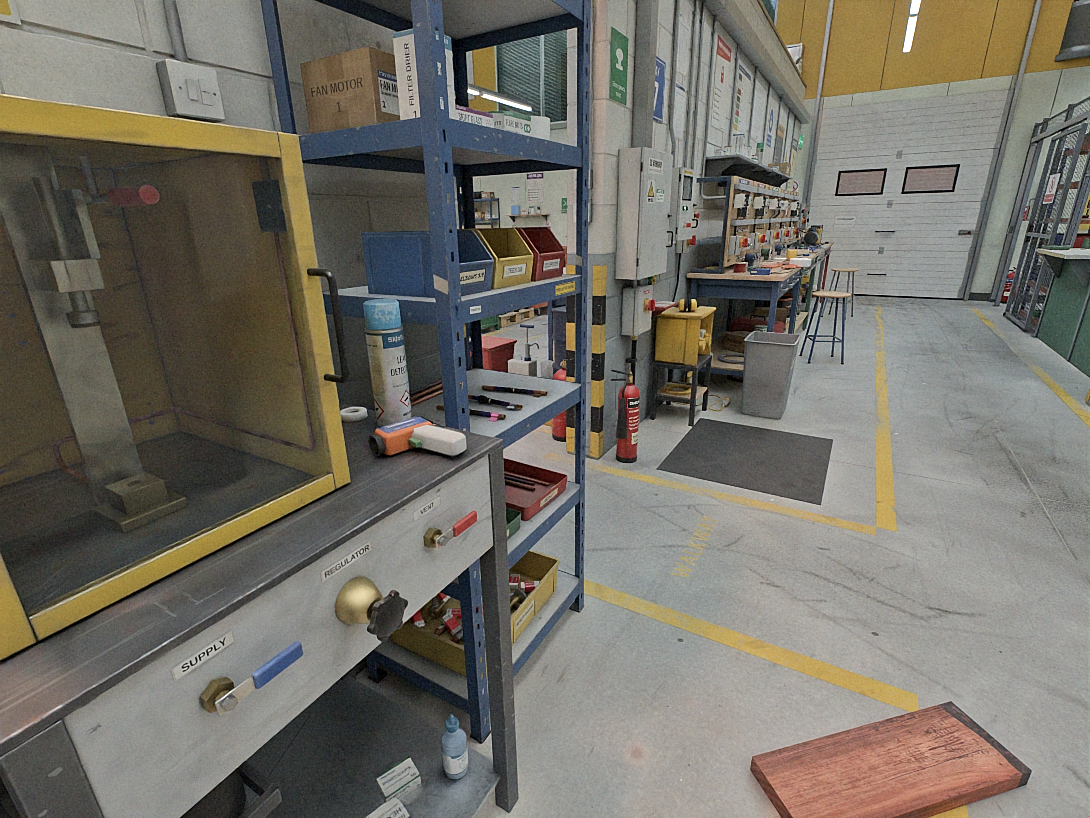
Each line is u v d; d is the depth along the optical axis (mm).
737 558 2114
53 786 437
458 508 870
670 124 3106
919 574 1998
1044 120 6829
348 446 928
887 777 1236
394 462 862
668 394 3543
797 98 6444
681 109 3269
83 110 465
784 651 1657
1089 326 4455
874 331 6150
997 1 7108
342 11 1229
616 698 1508
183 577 589
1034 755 1326
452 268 999
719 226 4542
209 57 1005
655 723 1430
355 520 695
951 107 7596
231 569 601
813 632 1731
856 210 8522
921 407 3714
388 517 732
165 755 517
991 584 1937
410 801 1141
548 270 1392
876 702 1478
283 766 1221
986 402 3785
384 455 889
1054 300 5362
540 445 3218
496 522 971
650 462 2963
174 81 925
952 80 7555
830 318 6977
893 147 8056
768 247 5233
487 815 1217
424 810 1123
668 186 2892
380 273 1152
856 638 1703
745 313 6238
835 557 2108
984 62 7358
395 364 951
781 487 2644
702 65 3495
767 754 1294
